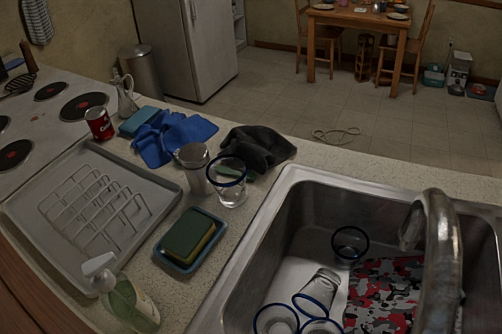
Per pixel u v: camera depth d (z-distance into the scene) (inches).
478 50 111.02
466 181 25.03
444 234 6.01
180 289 15.65
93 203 20.01
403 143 83.11
